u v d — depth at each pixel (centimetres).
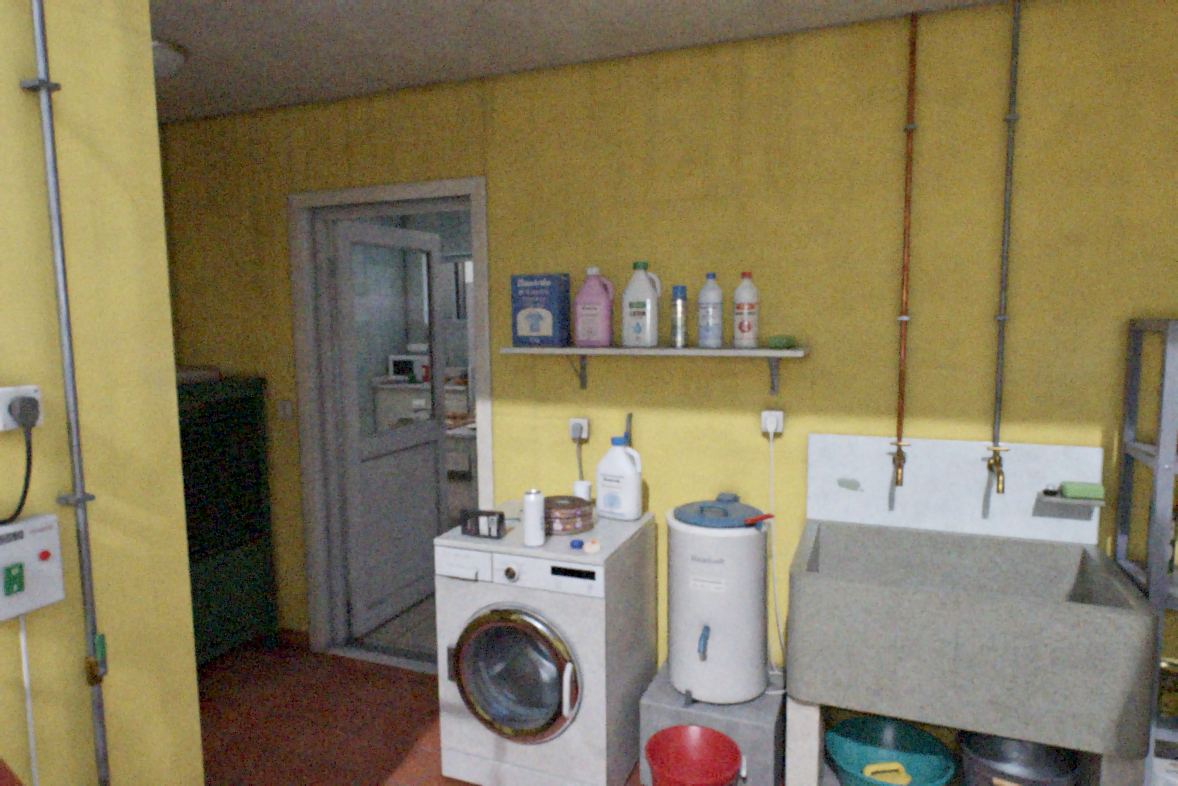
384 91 306.6
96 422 145.9
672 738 237.9
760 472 265.5
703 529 235.4
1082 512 228.6
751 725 233.8
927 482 244.2
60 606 140.5
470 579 242.7
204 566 319.2
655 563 284.1
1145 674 176.8
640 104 268.0
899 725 243.8
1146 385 220.2
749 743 234.7
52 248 134.0
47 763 139.1
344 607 360.5
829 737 236.6
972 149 230.6
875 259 244.2
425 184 303.2
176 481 163.0
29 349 134.1
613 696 235.3
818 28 242.8
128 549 153.0
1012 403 233.7
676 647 247.2
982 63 227.3
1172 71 210.3
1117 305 220.8
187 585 166.3
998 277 231.6
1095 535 228.0
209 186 348.0
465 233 734.1
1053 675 183.7
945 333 238.7
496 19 231.9
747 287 245.7
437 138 300.3
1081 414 227.1
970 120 230.0
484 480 307.1
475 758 248.7
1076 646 181.2
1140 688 177.2
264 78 287.6
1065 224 223.6
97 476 146.4
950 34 229.6
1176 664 209.3
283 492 350.5
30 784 136.4
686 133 262.9
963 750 209.0
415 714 296.2
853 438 251.4
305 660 343.5
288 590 355.7
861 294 246.9
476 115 292.7
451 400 692.4
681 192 265.7
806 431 258.1
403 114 305.0
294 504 348.7
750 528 235.7
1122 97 215.2
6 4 129.0
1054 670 183.5
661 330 273.7
